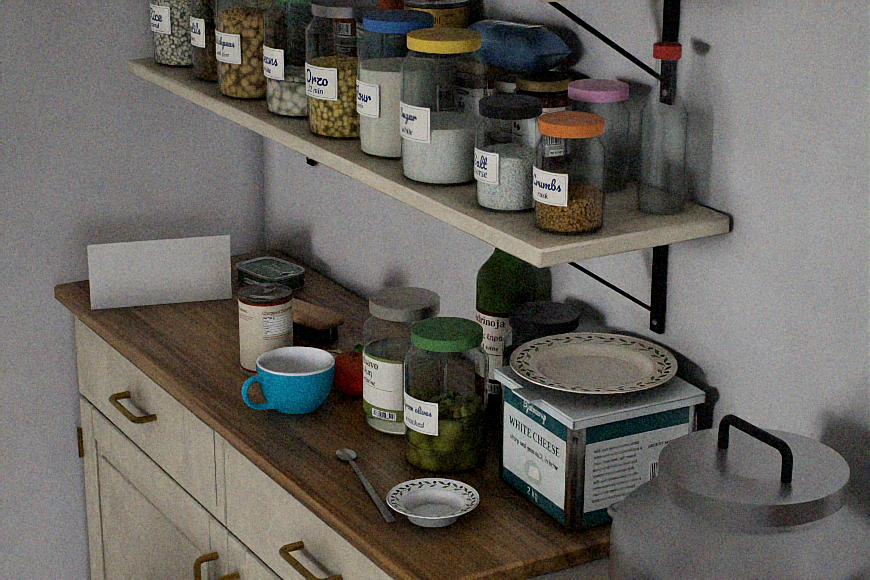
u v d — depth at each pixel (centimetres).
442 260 252.0
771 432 174.8
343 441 222.2
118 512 278.7
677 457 169.1
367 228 270.0
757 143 190.1
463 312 249.3
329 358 232.9
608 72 211.1
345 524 201.2
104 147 283.2
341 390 235.1
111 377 269.8
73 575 301.5
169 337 257.0
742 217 194.2
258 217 300.8
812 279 186.0
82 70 277.8
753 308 195.0
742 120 191.6
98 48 278.2
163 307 269.2
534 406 201.2
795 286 188.5
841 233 181.2
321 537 213.3
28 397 288.4
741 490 162.2
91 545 292.4
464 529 199.3
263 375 228.1
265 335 240.3
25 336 285.2
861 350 181.3
